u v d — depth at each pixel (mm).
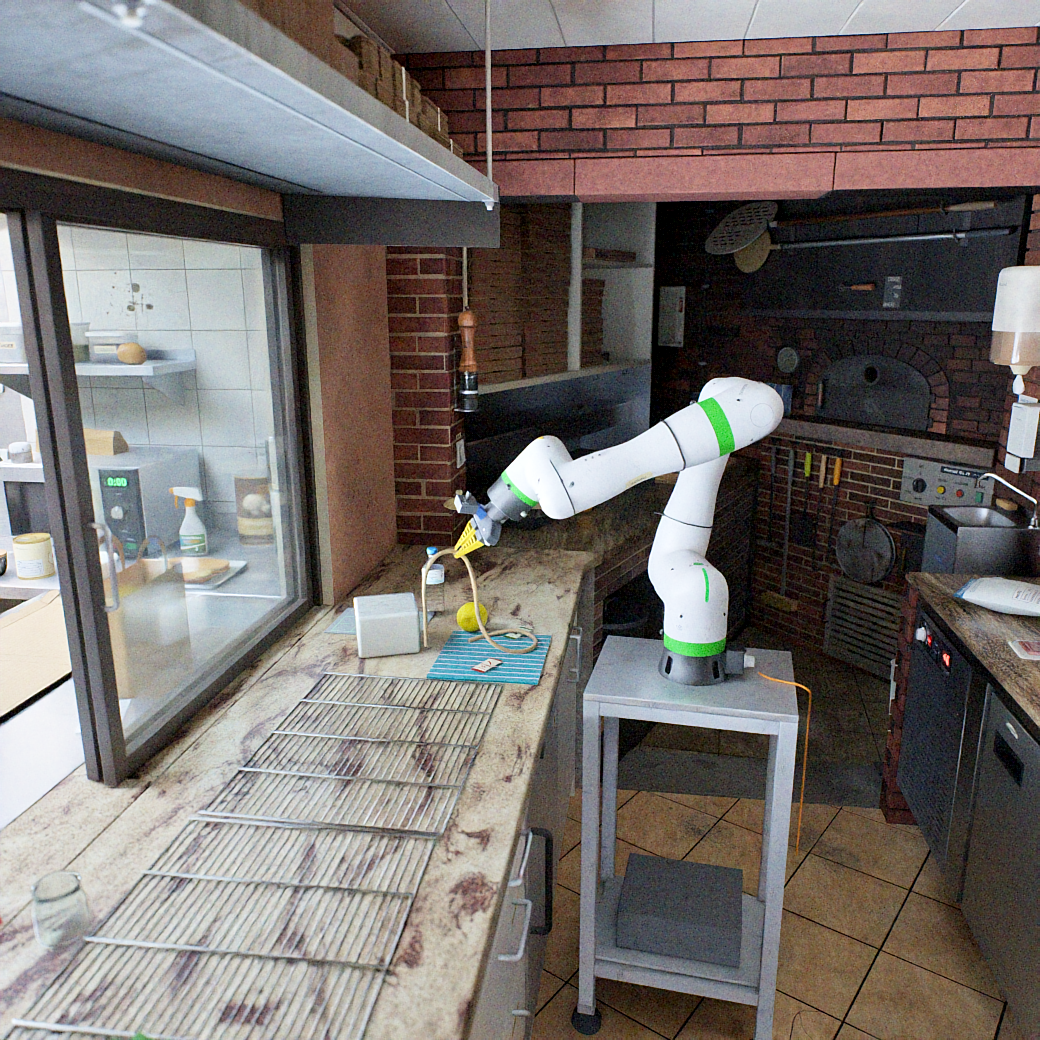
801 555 4298
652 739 3470
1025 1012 1864
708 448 1780
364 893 1221
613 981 2251
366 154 1405
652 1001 2187
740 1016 2141
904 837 2844
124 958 1107
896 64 2398
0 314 3073
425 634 2010
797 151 2488
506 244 3176
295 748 1620
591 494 1785
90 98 1002
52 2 675
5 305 3062
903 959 2326
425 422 2842
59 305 1300
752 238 3730
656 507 3449
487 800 1451
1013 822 1955
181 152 1380
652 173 2549
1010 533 2741
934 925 2447
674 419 1796
